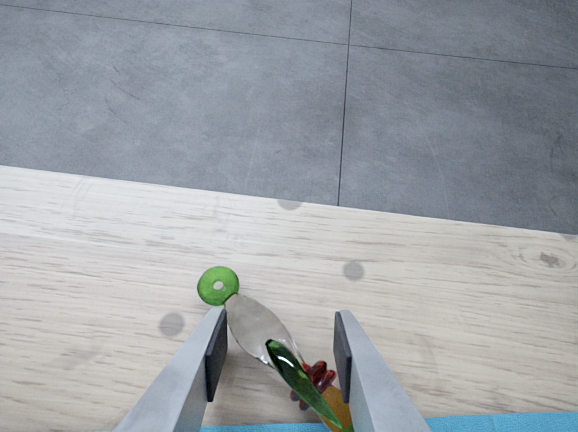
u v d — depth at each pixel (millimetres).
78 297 169
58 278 173
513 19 1984
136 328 162
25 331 160
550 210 1330
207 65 1674
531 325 171
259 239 188
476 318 172
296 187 1335
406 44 1826
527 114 1594
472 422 146
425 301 175
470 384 156
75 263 177
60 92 1539
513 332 169
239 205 199
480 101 1625
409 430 90
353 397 119
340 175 1373
